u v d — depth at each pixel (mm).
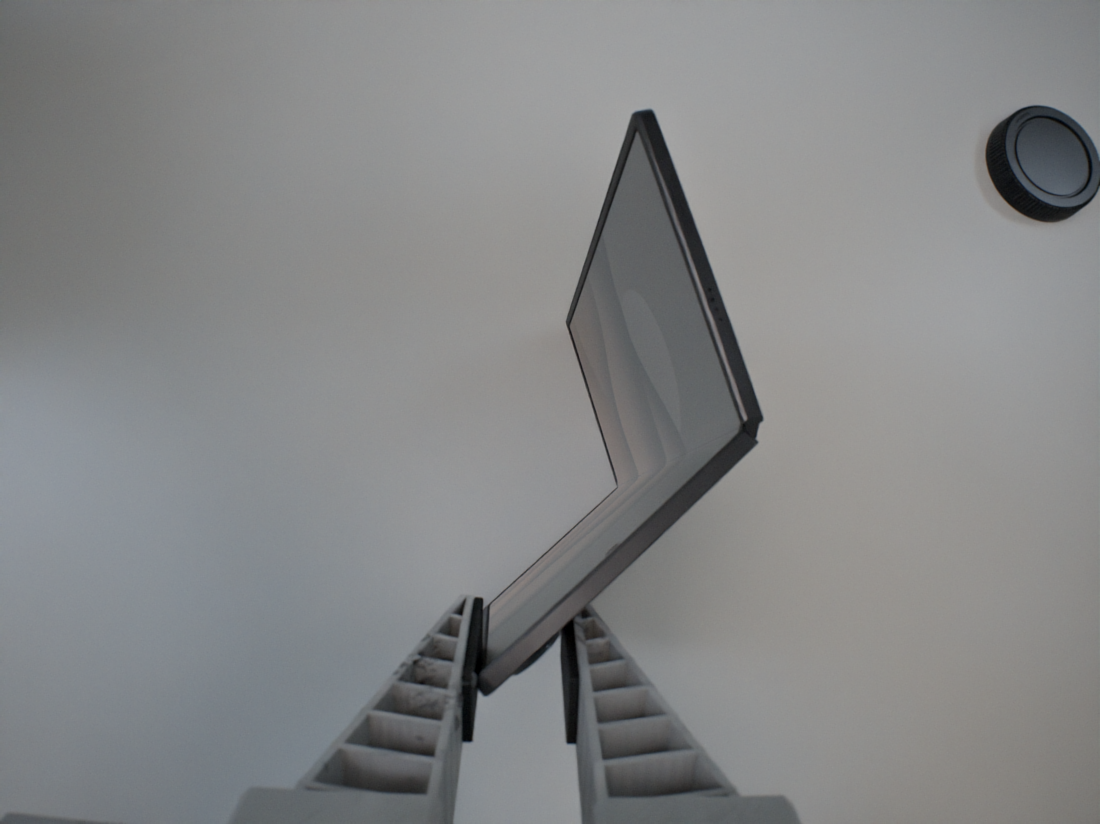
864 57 347
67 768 269
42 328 300
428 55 333
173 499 290
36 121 316
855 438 312
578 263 318
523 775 279
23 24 325
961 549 306
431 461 299
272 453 296
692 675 290
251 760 274
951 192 336
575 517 299
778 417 311
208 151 318
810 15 350
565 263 318
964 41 353
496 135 327
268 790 93
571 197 324
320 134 323
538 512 298
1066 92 352
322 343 306
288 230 314
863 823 283
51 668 275
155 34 327
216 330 304
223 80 325
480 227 319
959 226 333
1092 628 302
